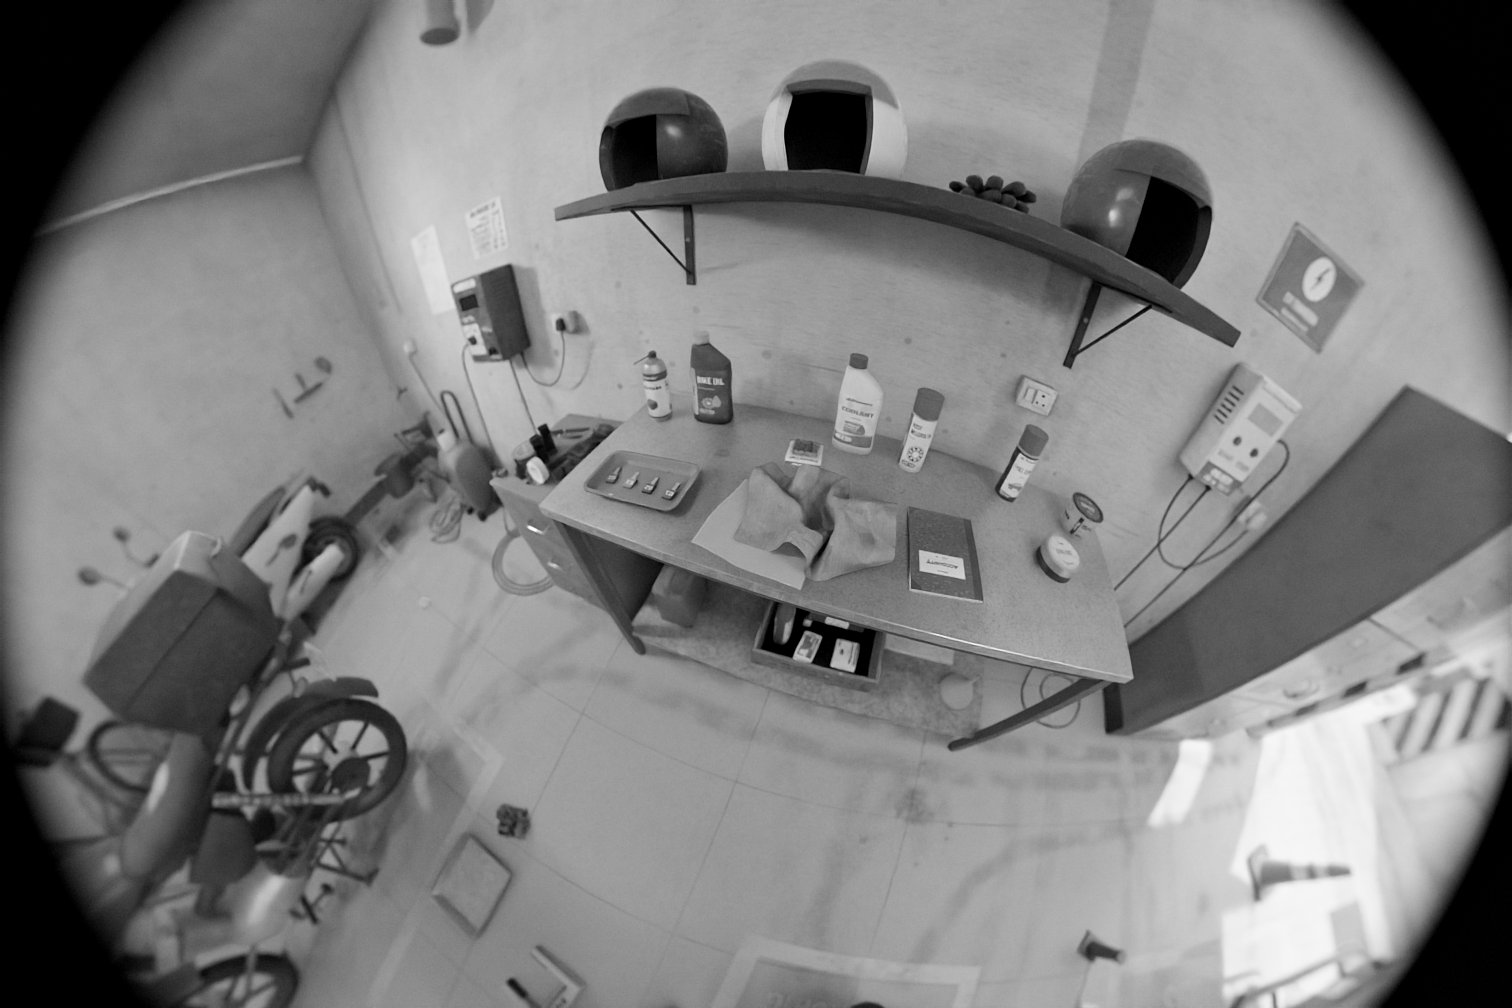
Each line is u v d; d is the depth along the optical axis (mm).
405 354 1411
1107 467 681
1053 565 587
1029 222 261
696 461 818
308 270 760
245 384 644
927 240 538
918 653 1153
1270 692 353
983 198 290
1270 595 389
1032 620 540
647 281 811
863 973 513
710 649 1179
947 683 1049
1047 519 725
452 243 792
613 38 281
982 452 844
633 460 805
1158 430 534
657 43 297
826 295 716
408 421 2033
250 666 257
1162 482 604
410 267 905
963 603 573
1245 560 511
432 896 480
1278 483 351
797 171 323
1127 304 409
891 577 613
